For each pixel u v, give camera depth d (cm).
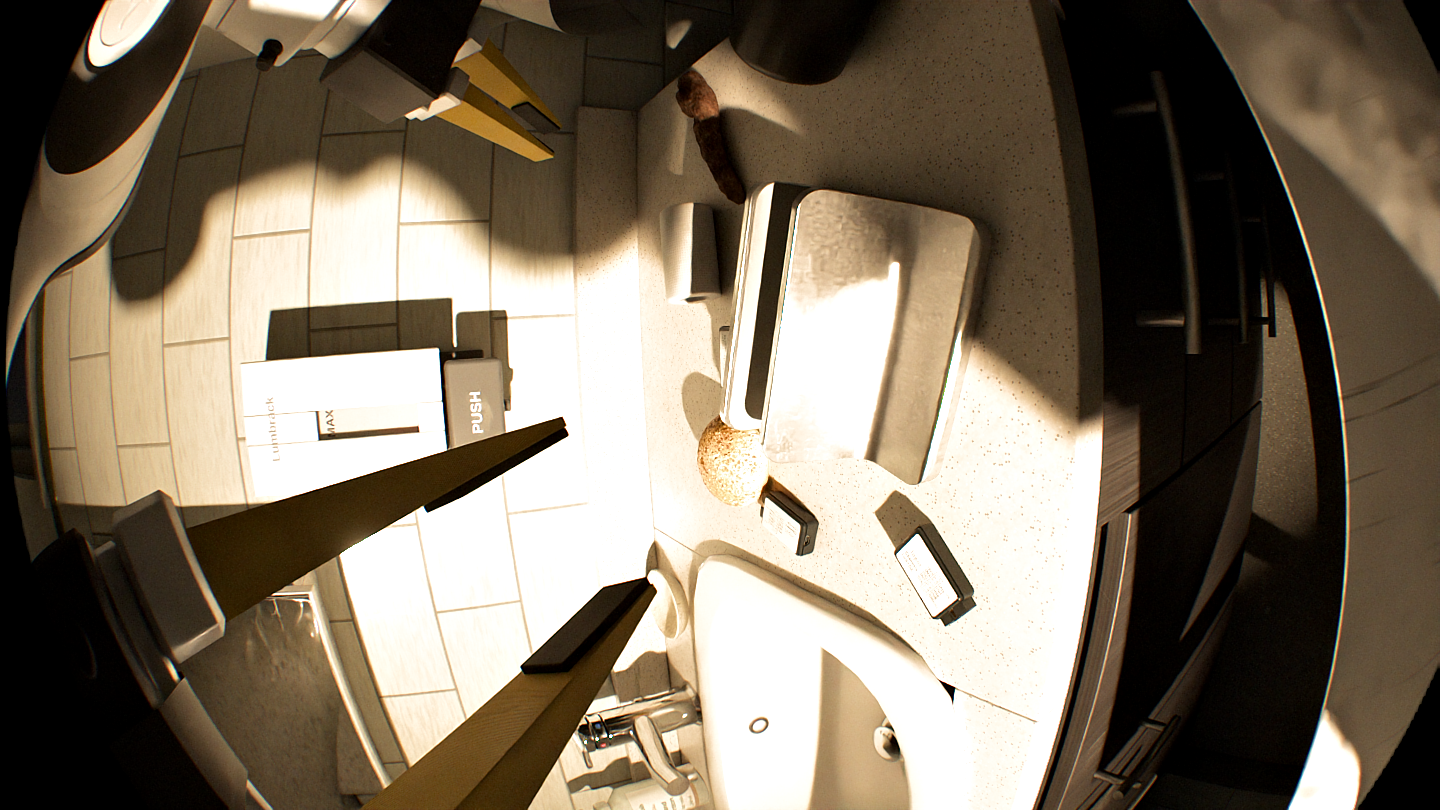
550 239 60.5
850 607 38.4
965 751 29.3
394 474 7.6
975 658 29.2
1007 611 27.6
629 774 65.5
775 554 45.7
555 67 59.3
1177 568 39.8
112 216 11.2
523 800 6.7
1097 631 32.7
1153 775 39.2
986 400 28.7
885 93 32.5
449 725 53.4
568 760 61.1
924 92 30.0
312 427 39.2
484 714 8.5
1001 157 26.5
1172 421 35.2
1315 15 10.2
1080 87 27.3
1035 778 26.4
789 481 43.5
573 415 62.5
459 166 54.6
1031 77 24.1
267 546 5.2
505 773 6.7
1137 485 31.5
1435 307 8.0
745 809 56.2
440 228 54.1
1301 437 64.2
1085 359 24.5
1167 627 40.7
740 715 56.5
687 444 57.1
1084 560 25.7
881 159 33.5
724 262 49.2
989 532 28.7
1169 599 39.5
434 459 8.5
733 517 50.8
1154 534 34.6
